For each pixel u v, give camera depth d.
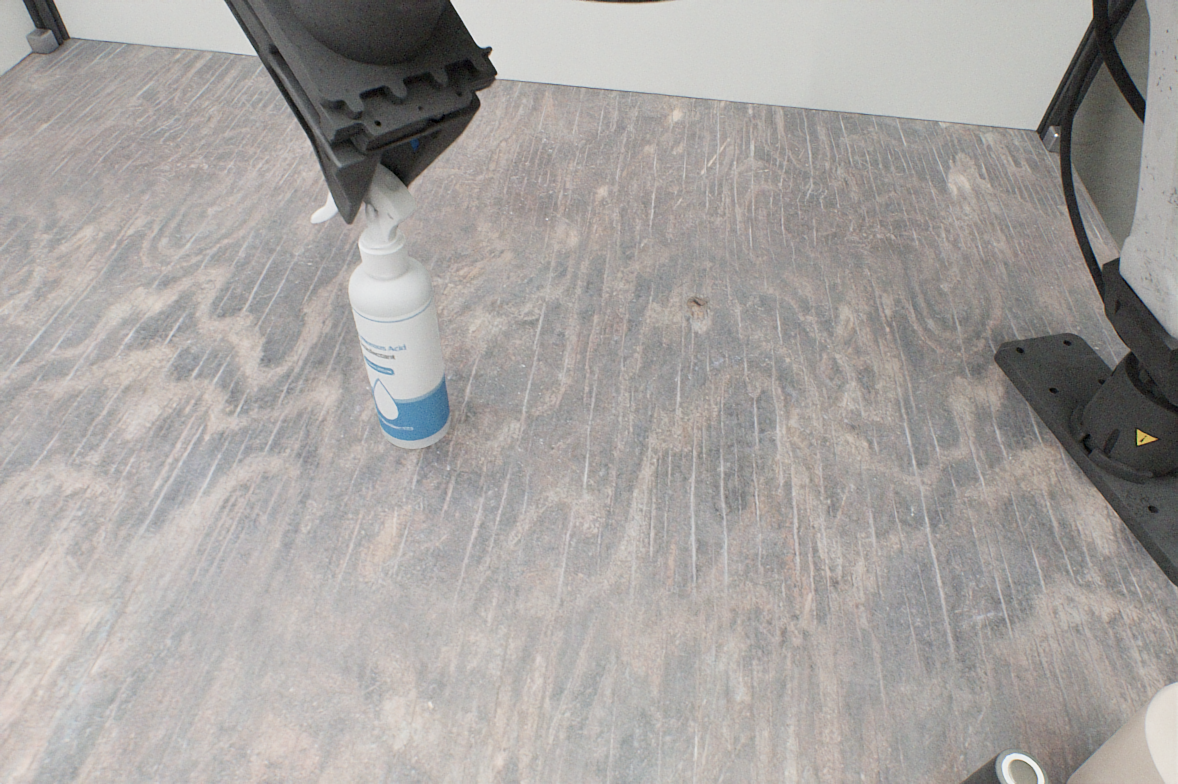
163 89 0.791
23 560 0.441
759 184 0.724
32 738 0.379
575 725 0.394
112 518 0.461
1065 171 0.466
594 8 0.771
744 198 0.708
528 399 0.536
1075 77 0.430
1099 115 1.302
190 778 0.370
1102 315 0.621
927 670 0.421
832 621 0.437
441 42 0.324
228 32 0.830
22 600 0.425
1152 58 0.336
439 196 0.689
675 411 0.535
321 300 0.594
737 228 0.677
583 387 0.546
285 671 0.405
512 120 0.780
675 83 0.817
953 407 0.549
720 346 0.579
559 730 0.392
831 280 0.636
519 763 0.381
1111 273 0.442
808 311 0.609
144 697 0.394
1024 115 0.801
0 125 0.734
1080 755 0.395
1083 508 0.496
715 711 0.401
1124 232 1.461
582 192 0.703
